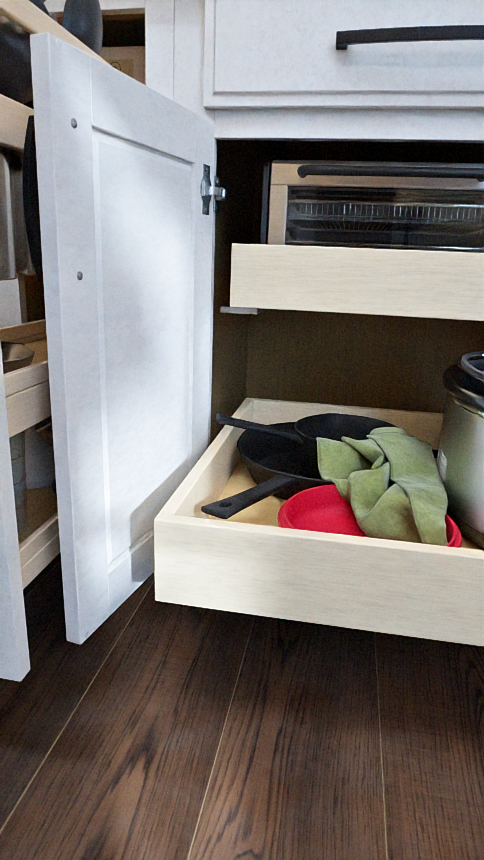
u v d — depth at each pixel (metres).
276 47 0.711
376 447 0.769
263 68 0.720
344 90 0.711
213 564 0.571
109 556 0.653
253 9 0.703
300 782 0.605
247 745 0.649
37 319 0.994
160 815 0.562
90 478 0.590
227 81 0.732
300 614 0.569
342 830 0.554
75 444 0.557
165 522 0.567
